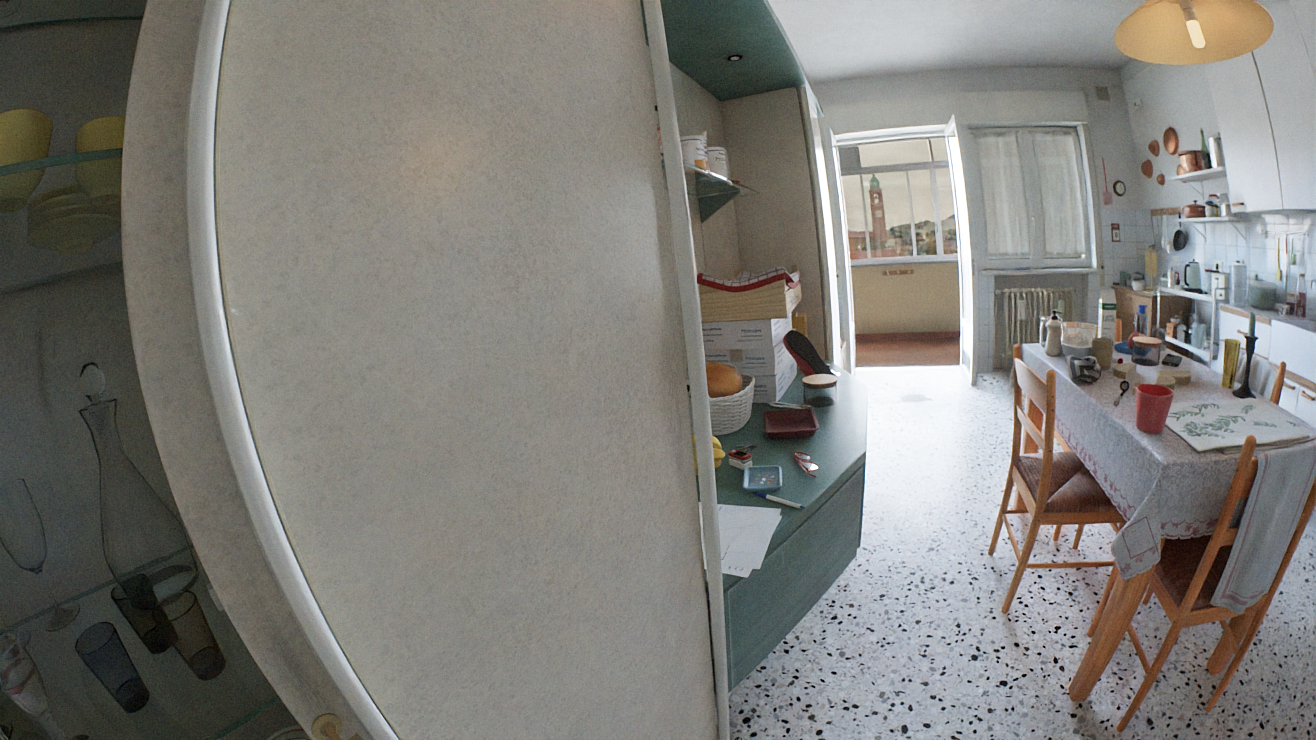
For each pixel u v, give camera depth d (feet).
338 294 0.720
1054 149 9.589
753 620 2.639
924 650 3.577
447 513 0.924
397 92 0.795
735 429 4.545
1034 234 10.618
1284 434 1.125
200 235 0.438
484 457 1.033
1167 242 7.060
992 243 11.267
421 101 0.853
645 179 1.756
